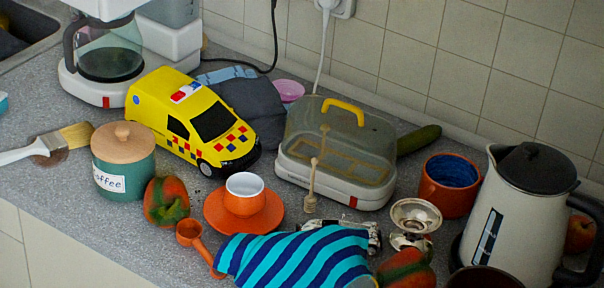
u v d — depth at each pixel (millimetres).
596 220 1209
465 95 1610
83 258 1516
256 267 1269
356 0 1638
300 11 1727
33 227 1560
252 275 1274
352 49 1702
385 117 1700
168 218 1388
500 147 1298
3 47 1948
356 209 1477
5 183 1468
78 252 1516
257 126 1630
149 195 1375
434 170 1513
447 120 1660
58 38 1842
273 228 1401
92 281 1539
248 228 1401
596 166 1531
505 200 1235
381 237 1409
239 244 1282
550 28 1451
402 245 1383
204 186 1497
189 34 1712
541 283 1298
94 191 1467
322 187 1481
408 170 1572
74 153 1544
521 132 1582
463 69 1584
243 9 1808
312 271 1263
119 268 1467
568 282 1290
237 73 1740
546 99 1521
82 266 1532
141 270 1359
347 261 1232
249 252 1273
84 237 1405
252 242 1280
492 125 1609
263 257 1266
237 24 1838
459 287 1183
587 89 1468
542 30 1461
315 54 1760
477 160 1610
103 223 1406
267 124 1638
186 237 1383
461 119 1641
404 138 1590
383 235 1430
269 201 1457
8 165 1505
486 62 1550
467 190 1428
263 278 1280
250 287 1282
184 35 1700
